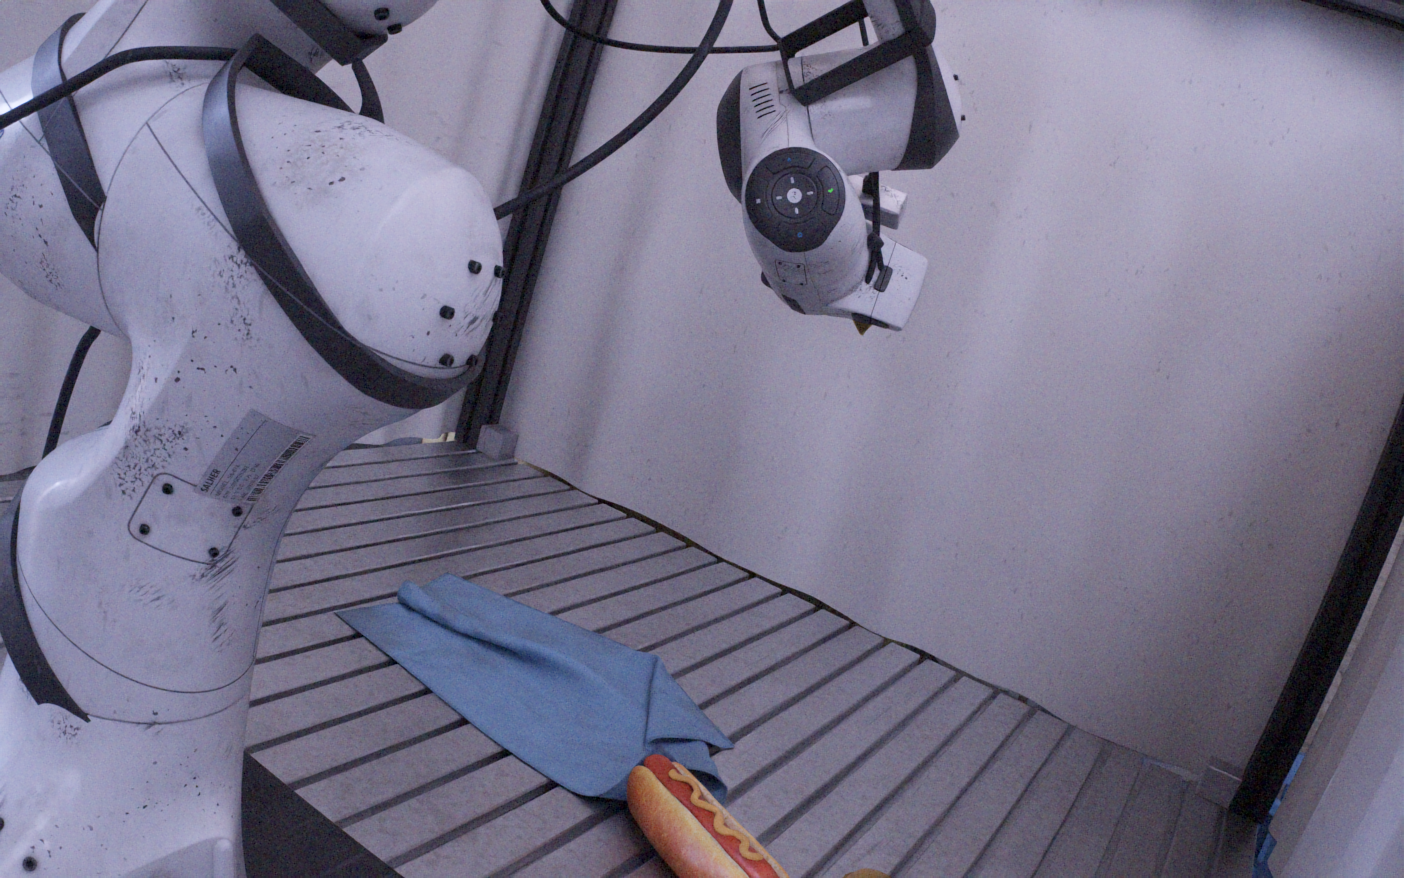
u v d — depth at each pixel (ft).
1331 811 2.588
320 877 1.823
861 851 2.681
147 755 1.348
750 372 4.466
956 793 3.124
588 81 4.667
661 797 2.421
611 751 2.808
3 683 1.367
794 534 4.422
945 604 4.145
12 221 1.221
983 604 4.056
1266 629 3.580
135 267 1.165
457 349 1.237
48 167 1.189
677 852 2.309
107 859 1.308
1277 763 3.403
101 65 1.152
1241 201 3.509
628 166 4.698
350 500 3.918
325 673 2.729
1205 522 3.642
